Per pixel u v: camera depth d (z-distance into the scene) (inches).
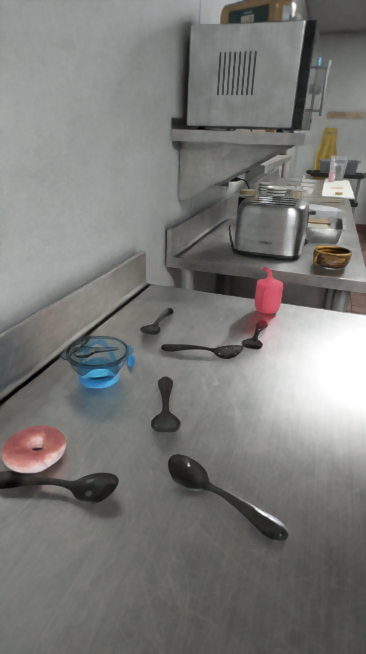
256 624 16.12
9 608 16.37
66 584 17.31
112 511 20.69
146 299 46.97
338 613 16.58
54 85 31.24
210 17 62.13
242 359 35.10
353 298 147.99
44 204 32.48
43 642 15.33
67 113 33.30
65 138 33.61
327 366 34.46
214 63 52.04
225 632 15.82
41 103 30.21
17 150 28.71
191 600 16.87
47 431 24.35
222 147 57.06
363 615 16.54
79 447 24.78
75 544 18.99
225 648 15.33
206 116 54.78
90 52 34.87
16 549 18.67
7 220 28.93
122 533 19.58
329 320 43.16
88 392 30.00
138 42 42.43
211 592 17.19
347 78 225.01
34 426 24.72
